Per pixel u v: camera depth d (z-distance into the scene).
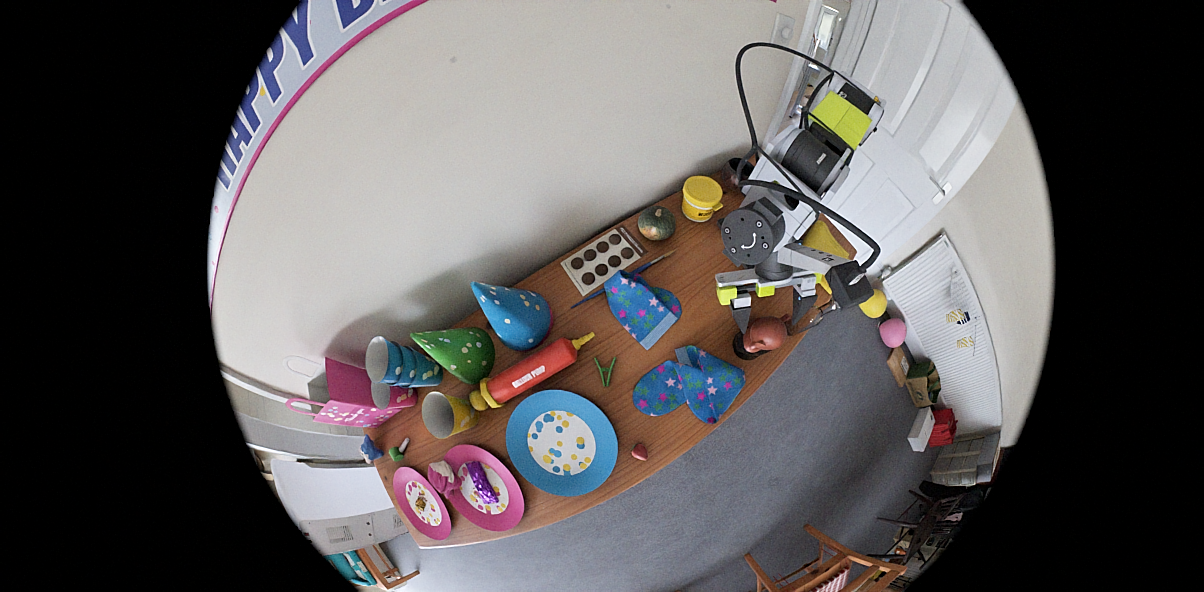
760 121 0.549
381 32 0.059
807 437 0.899
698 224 0.503
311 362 0.137
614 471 0.292
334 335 0.199
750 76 0.383
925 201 0.578
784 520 0.657
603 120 0.313
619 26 0.201
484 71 0.167
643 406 0.341
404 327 0.331
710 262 0.460
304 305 0.128
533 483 0.260
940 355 0.683
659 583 0.513
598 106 0.289
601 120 0.311
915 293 0.876
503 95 0.203
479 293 0.268
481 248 0.351
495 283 0.434
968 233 0.416
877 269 1.190
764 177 0.215
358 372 0.238
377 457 0.213
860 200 0.974
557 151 0.311
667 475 0.881
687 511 0.773
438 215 0.256
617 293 0.407
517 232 0.379
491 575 0.431
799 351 1.139
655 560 0.614
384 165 0.159
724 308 0.417
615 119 0.323
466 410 0.290
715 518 0.736
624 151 0.387
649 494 0.833
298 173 0.066
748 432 0.960
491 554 0.540
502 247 0.381
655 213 0.455
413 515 0.175
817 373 1.067
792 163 0.202
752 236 0.210
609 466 0.282
